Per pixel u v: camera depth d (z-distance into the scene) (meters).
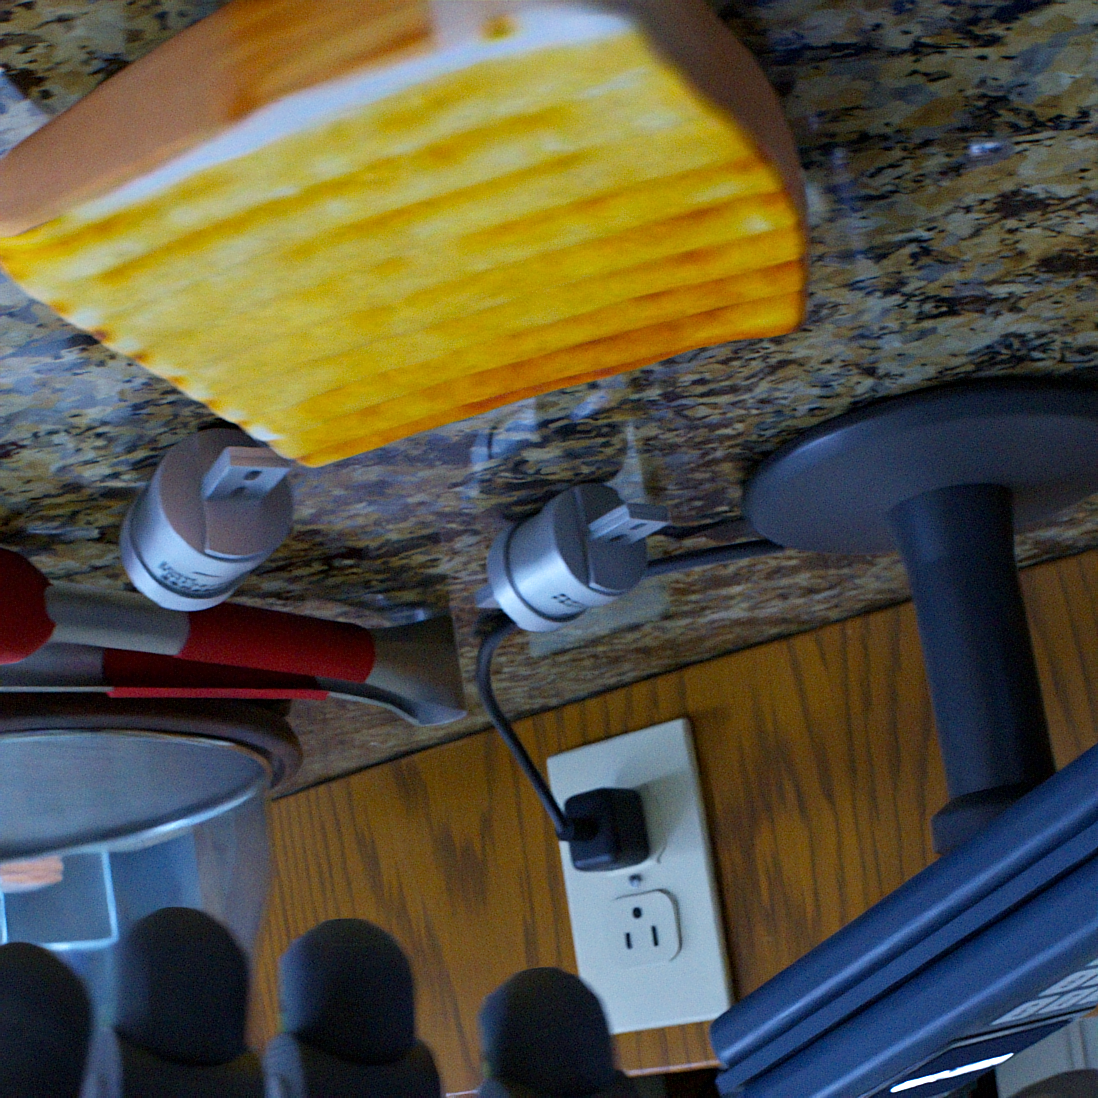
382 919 0.671
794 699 0.536
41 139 0.158
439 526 0.364
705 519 0.390
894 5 0.172
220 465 0.266
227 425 0.281
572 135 0.162
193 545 0.276
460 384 0.234
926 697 0.504
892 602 0.509
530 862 0.617
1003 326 0.283
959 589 0.346
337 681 0.438
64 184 0.157
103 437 0.275
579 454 0.329
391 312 0.203
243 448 0.264
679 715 0.567
